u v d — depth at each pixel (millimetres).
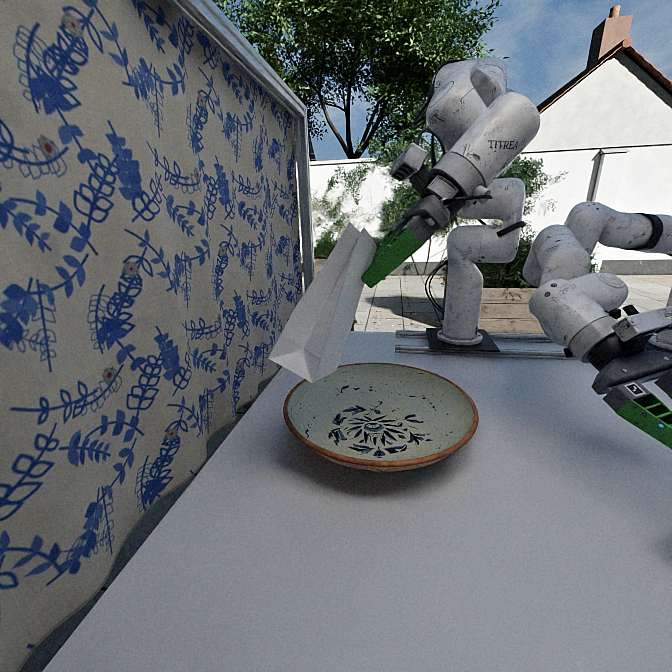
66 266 333
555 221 6676
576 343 512
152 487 470
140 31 408
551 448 562
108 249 379
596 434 593
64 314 330
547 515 439
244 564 389
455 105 477
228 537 423
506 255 841
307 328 449
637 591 349
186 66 500
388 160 6800
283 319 976
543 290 559
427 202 436
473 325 940
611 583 357
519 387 760
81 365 351
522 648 306
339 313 440
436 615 334
